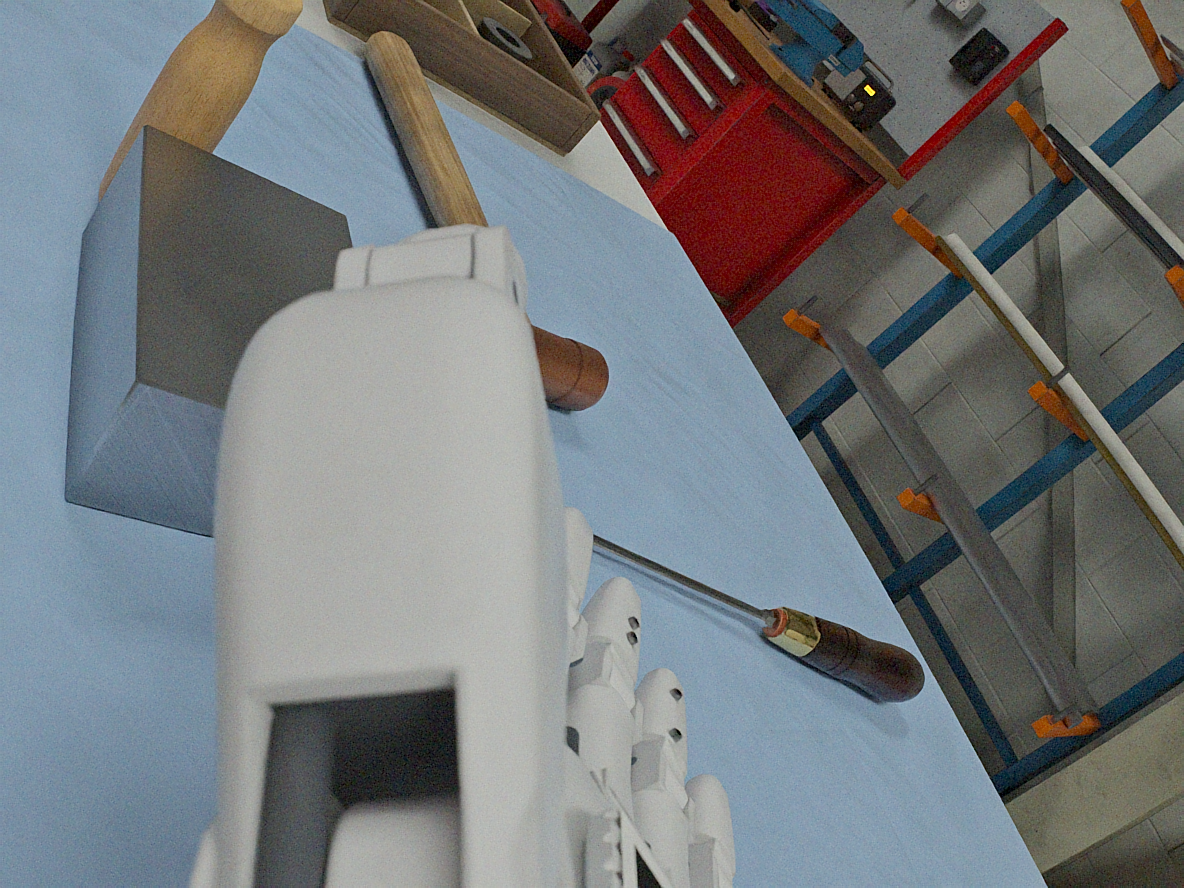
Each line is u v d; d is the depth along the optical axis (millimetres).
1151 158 2685
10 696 205
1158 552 2476
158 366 235
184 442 247
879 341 2923
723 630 452
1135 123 2479
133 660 235
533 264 578
